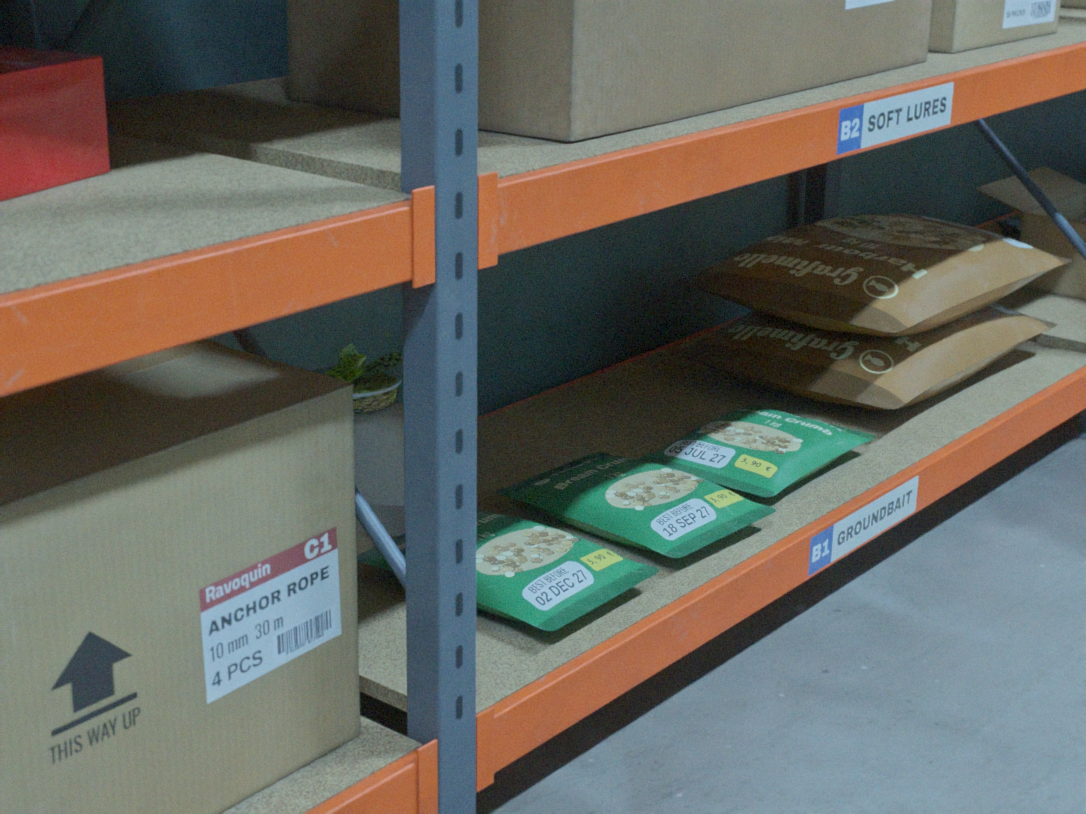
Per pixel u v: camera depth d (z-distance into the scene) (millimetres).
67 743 1274
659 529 1895
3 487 1209
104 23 1777
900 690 1906
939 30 2179
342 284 1304
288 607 1428
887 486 2127
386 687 1629
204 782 1396
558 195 1485
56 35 1654
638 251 2609
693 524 1916
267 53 1956
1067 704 1882
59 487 1215
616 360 2628
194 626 1349
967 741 1805
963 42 2192
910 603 2113
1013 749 1791
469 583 1503
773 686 1910
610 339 2603
